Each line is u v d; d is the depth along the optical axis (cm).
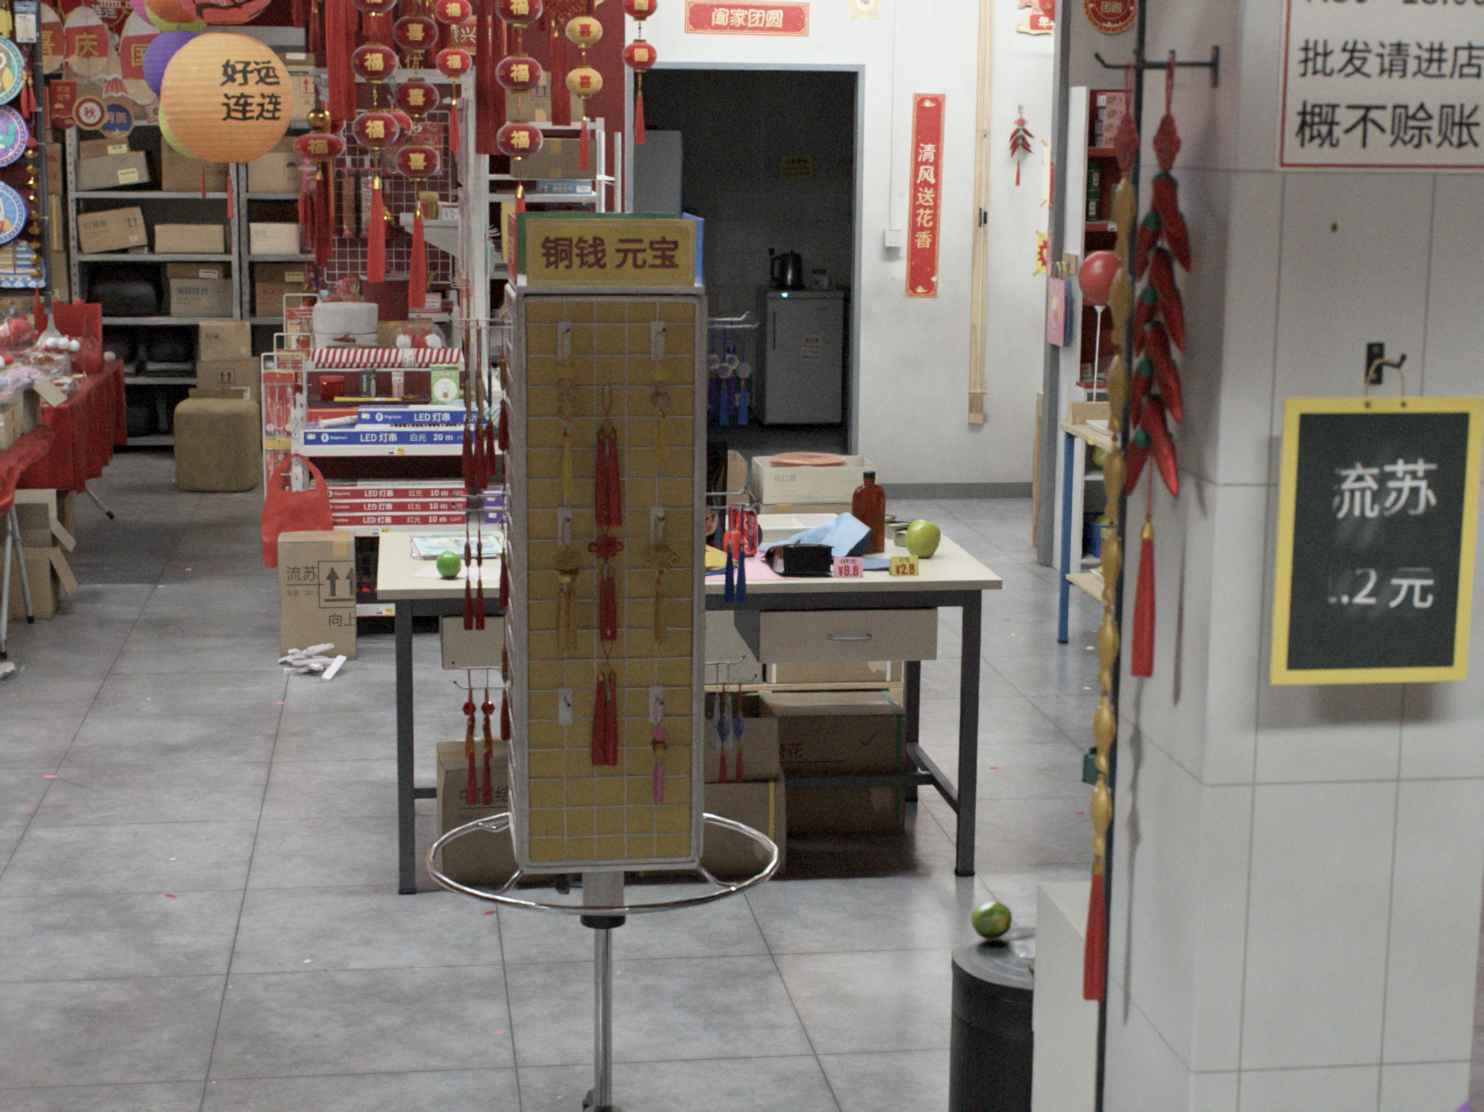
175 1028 498.2
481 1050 488.1
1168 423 249.7
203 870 603.1
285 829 638.7
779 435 1458.0
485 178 986.9
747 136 1500.3
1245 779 240.3
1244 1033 245.2
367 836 633.2
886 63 1174.9
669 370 391.4
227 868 604.9
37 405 874.6
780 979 530.4
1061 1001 296.1
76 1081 470.3
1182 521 245.6
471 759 405.8
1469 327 235.0
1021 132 1189.8
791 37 1166.5
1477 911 246.2
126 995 516.7
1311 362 233.5
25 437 845.5
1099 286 850.0
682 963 539.8
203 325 1315.8
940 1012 511.6
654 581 397.3
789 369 1478.2
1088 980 263.0
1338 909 244.1
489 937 555.7
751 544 611.8
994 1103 372.5
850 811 639.7
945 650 864.8
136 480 1250.9
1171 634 249.7
